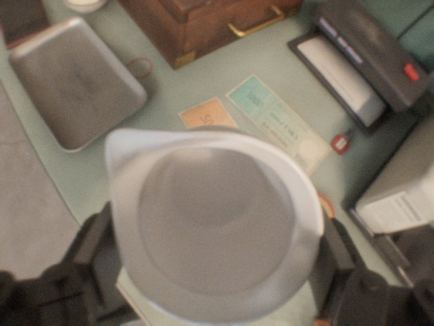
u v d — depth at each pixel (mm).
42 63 371
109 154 93
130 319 730
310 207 95
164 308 95
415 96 366
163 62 413
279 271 103
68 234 989
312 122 426
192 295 104
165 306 95
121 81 385
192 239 166
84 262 80
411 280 345
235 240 165
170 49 382
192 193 175
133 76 377
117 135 93
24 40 376
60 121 348
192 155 172
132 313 845
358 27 390
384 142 443
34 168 1042
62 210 1013
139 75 398
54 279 70
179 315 95
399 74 373
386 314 63
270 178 156
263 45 461
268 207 159
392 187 299
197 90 406
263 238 149
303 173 92
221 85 417
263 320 317
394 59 383
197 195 175
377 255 372
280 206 145
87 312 63
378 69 371
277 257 121
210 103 402
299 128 416
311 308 331
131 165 98
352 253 90
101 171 342
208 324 96
